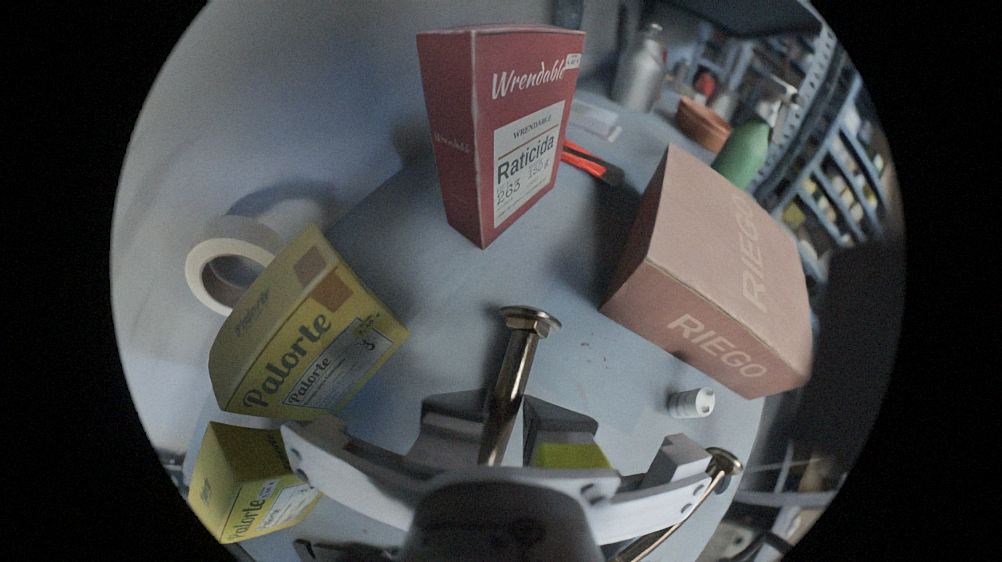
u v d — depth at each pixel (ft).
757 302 0.327
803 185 1.660
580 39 0.374
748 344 0.324
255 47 0.177
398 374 0.485
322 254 0.259
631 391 0.482
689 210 0.443
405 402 0.454
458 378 0.493
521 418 0.453
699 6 1.165
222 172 0.291
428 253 0.656
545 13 0.928
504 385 0.418
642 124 1.230
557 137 0.609
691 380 0.485
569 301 0.601
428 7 0.499
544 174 0.689
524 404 0.425
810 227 3.760
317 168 0.597
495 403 0.405
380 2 0.367
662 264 0.362
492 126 0.387
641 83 1.148
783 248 0.425
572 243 0.695
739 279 0.354
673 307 0.411
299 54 0.306
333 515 0.256
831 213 1.322
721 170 0.797
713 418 0.419
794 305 0.321
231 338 0.179
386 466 0.211
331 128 0.560
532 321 0.458
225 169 0.297
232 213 0.373
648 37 0.886
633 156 0.988
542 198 0.785
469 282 0.617
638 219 0.661
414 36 0.562
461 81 0.300
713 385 0.470
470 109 0.334
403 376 0.484
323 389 0.340
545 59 0.355
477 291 0.605
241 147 0.317
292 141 0.463
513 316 0.477
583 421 0.279
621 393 0.481
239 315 0.199
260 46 0.188
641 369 0.509
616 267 0.648
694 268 0.361
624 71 1.167
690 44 2.007
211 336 0.367
